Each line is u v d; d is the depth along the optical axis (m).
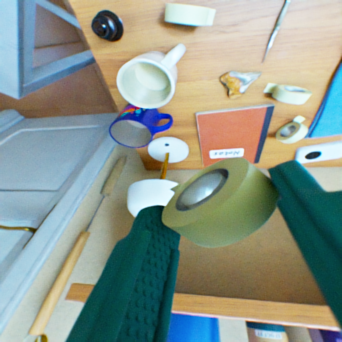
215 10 0.246
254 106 0.357
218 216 0.063
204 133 0.420
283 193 0.054
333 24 0.249
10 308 0.325
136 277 0.064
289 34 0.262
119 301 0.056
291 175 0.057
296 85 0.322
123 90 0.269
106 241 0.419
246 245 0.376
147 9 0.250
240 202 0.063
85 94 1.148
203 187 0.102
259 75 0.310
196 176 0.109
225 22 0.256
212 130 0.410
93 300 0.060
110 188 0.509
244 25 0.257
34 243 0.425
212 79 0.324
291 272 0.330
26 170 0.820
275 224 0.405
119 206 0.496
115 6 0.250
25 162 0.874
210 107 0.372
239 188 0.063
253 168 0.073
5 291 0.349
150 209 0.094
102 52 0.300
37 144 1.008
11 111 1.275
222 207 0.062
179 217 0.076
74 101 1.198
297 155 0.459
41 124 1.226
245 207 0.063
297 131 0.357
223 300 0.195
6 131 1.199
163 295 0.070
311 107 0.356
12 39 0.268
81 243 0.388
